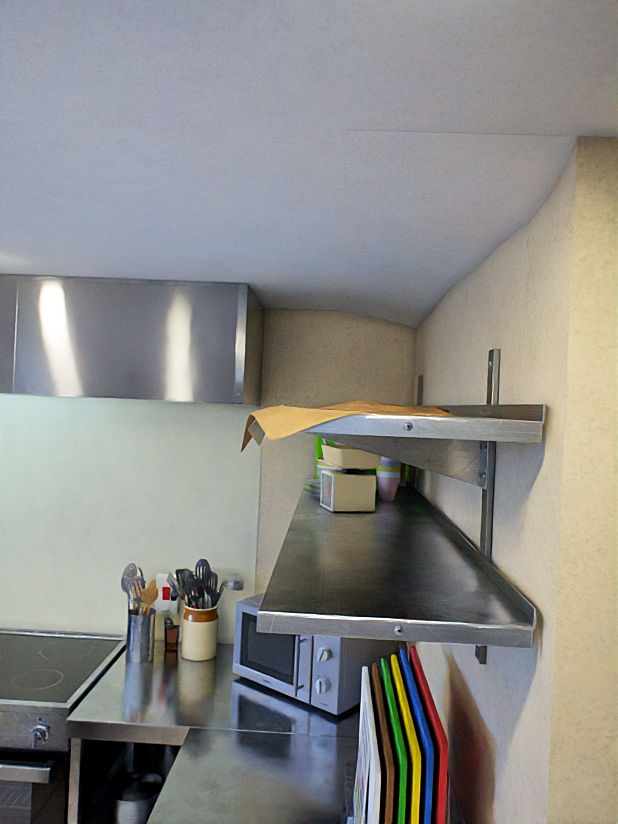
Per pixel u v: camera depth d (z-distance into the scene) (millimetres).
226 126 859
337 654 1914
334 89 745
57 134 910
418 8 588
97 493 2500
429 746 1091
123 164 1016
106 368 1994
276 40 650
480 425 884
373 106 783
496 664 1116
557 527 849
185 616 2324
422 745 1140
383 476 2022
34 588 2508
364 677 1473
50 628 2506
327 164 977
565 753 840
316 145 908
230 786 1559
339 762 1685
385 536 1460
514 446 1066
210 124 855
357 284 1905
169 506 2489
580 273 840
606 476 838
